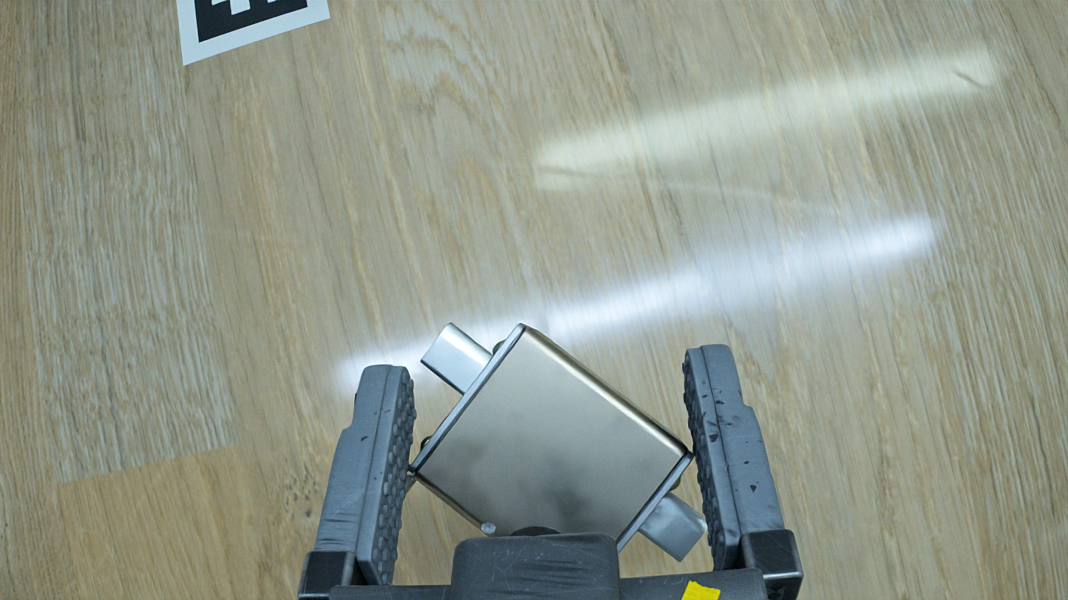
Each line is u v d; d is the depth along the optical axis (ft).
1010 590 0.887
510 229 0.979
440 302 0.969
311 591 0.481
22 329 0.987
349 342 0.966
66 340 0.982
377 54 1.021
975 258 0.950
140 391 0.968
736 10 1.011
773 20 1.007
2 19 1.064
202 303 0.981
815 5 1.008
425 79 1.012
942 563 0.897
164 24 1.044
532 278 0.969
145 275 0.990
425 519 0.932
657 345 0.951
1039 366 0.926
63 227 1.006
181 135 1.017
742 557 0.484
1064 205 0.955
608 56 1.007
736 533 0.497
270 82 1.022
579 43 1.011
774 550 0.477
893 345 0.939
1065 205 0.955
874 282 0.951
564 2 1.021
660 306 0.958
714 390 0.592
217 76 1.027
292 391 0.960
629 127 0.992
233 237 0.992
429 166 0.995
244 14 1.038
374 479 0.556
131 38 1.044
